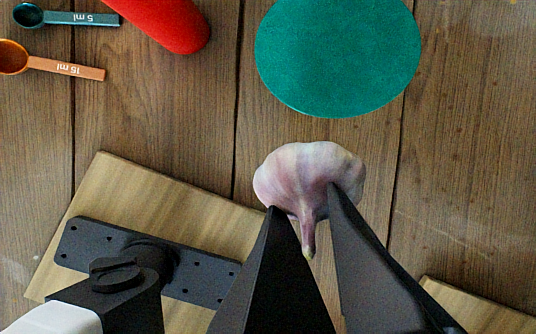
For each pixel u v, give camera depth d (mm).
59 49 365
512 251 377
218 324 122
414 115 362
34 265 395
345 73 208
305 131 368
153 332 252
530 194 369
